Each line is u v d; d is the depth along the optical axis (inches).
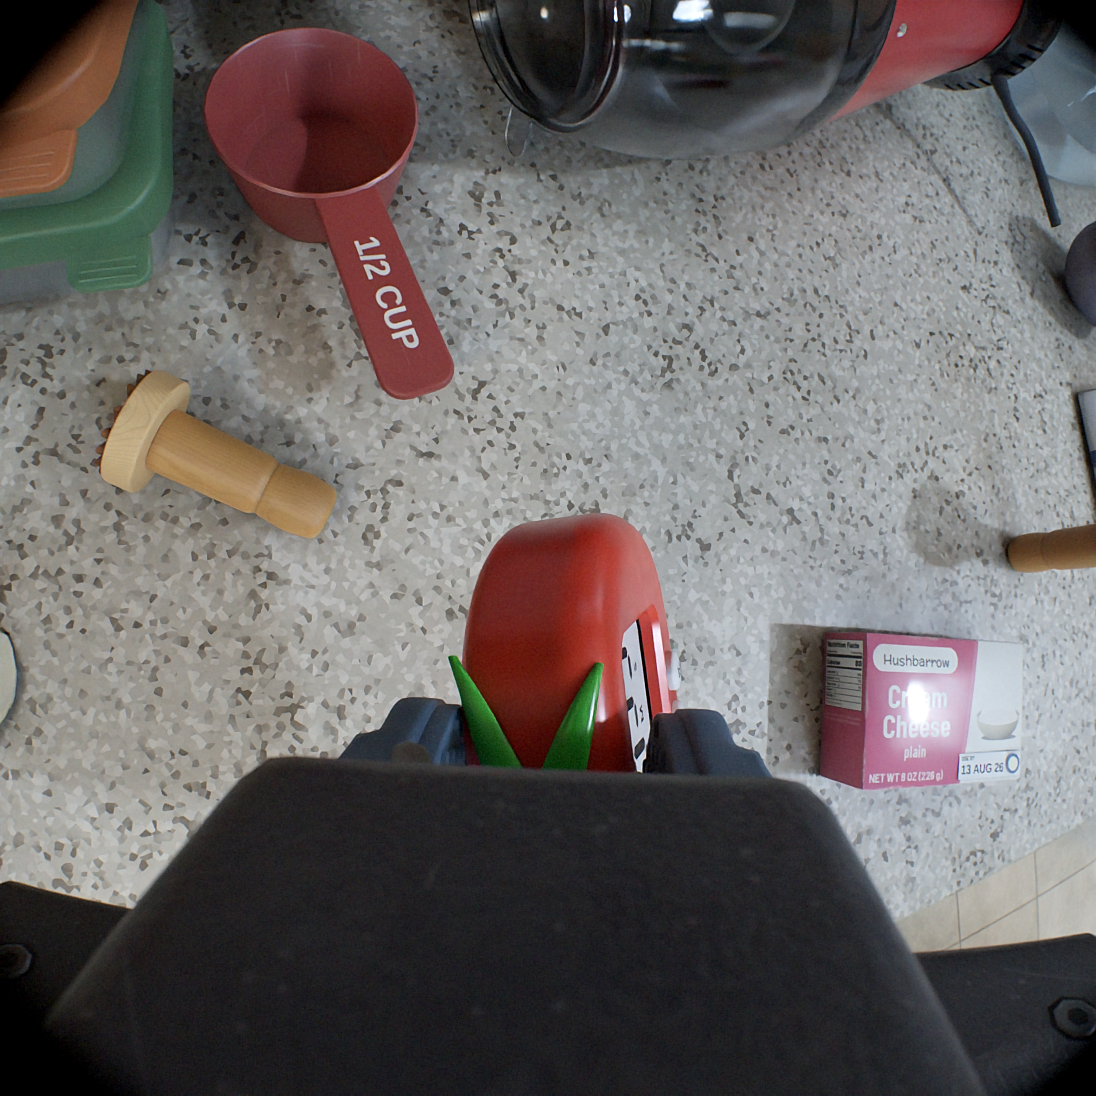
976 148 14.18
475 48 10.39
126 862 7.58
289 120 9.18
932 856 11.34
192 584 8.25
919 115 13.66
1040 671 12.71
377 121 9.20
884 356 12.27
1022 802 12.20
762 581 10.84
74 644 7.71
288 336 8.97
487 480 9.61
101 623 7.84
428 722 3.54
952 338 12.95
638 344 10.64
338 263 7.75
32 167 4.70
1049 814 12.43
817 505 11.36
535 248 10.28
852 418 11.83
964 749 10.36
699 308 11.09
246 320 8.82
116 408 6.80
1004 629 12.48
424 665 9.04
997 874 57.03
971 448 12.74
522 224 10.26
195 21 8.97
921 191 13.28
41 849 7.27
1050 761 12.57
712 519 10.69
